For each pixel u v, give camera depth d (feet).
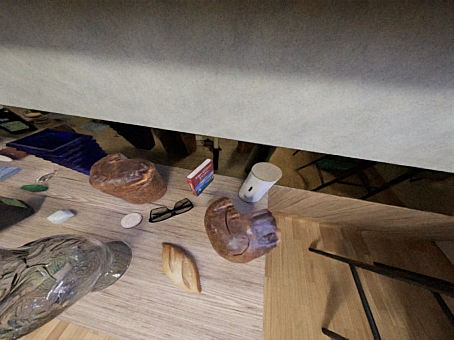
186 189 1.724
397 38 0.439
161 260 1.167
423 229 2.199
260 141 0.980
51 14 0.562
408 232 2.477
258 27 0.478
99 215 1.417
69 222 1.348
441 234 2.238
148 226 1.366
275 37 0.492
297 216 2.970
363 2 0.392
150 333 0.880
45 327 1.813
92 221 1.368
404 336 1.946
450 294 1.178
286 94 0.659
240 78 0.636
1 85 0.995
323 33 0.460
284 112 0.744
